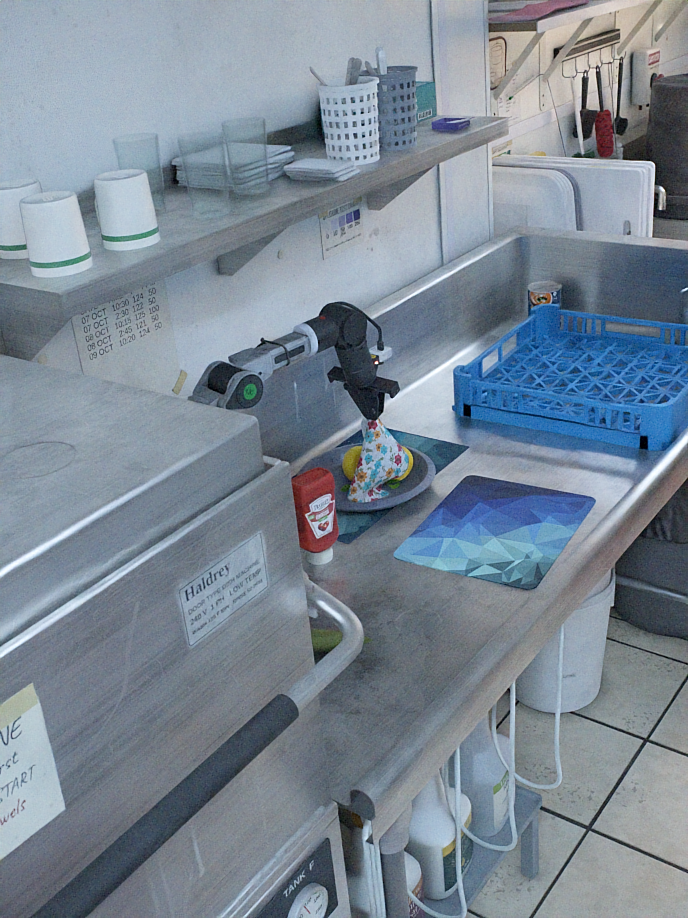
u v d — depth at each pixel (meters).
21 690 0.900
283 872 1.299
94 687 0.971
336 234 2.263
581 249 2.744
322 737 1.313
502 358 2.548
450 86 2.502
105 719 0.992
